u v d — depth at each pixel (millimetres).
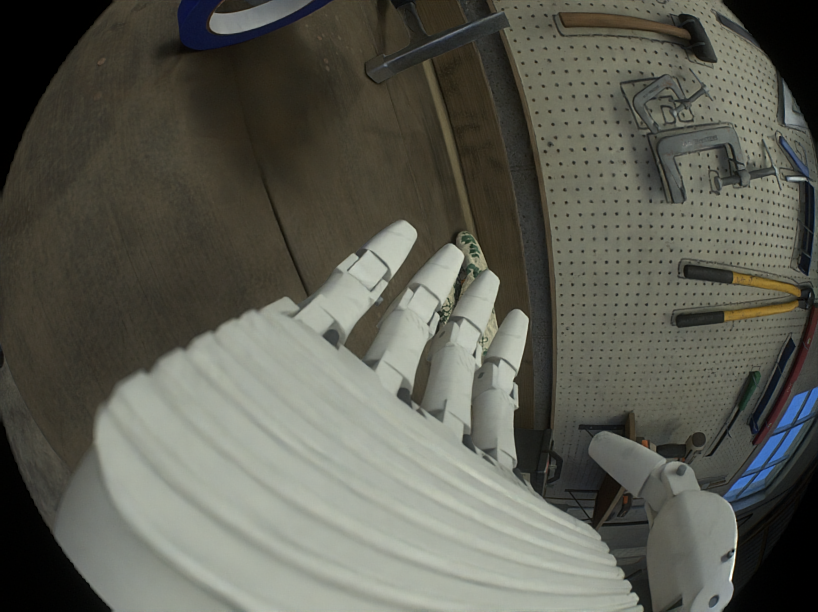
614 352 652
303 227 232
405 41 372
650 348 601
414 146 396
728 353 488
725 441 590
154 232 125
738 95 197
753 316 387
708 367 537
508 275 649
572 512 1172
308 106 222
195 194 147
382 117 326
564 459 929
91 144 70
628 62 321
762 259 342
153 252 126
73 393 72
